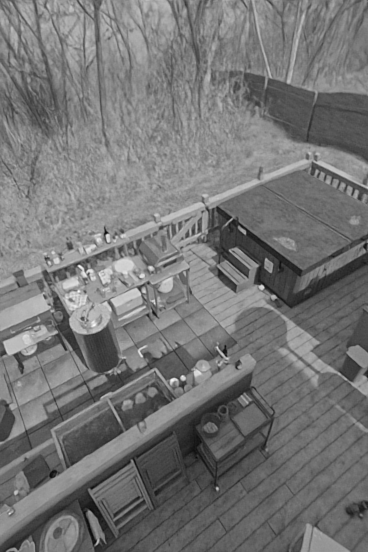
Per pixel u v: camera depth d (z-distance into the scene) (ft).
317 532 9.717
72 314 13.887
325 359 16.571
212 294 19.622
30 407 15.355
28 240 27.180
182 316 18.580
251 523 12.236
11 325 14.287
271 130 40.865
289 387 15.638
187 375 13.245
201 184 32.570
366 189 21.238
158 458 11.431
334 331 17.660
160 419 10.601
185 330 17.937
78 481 9.595
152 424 10.505
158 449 11.280
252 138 40.583
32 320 14.711
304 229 18.379
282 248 17.498
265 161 34.682
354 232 18.040
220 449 11.385
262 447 13.747
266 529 12.119
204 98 43.099
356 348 15.246
